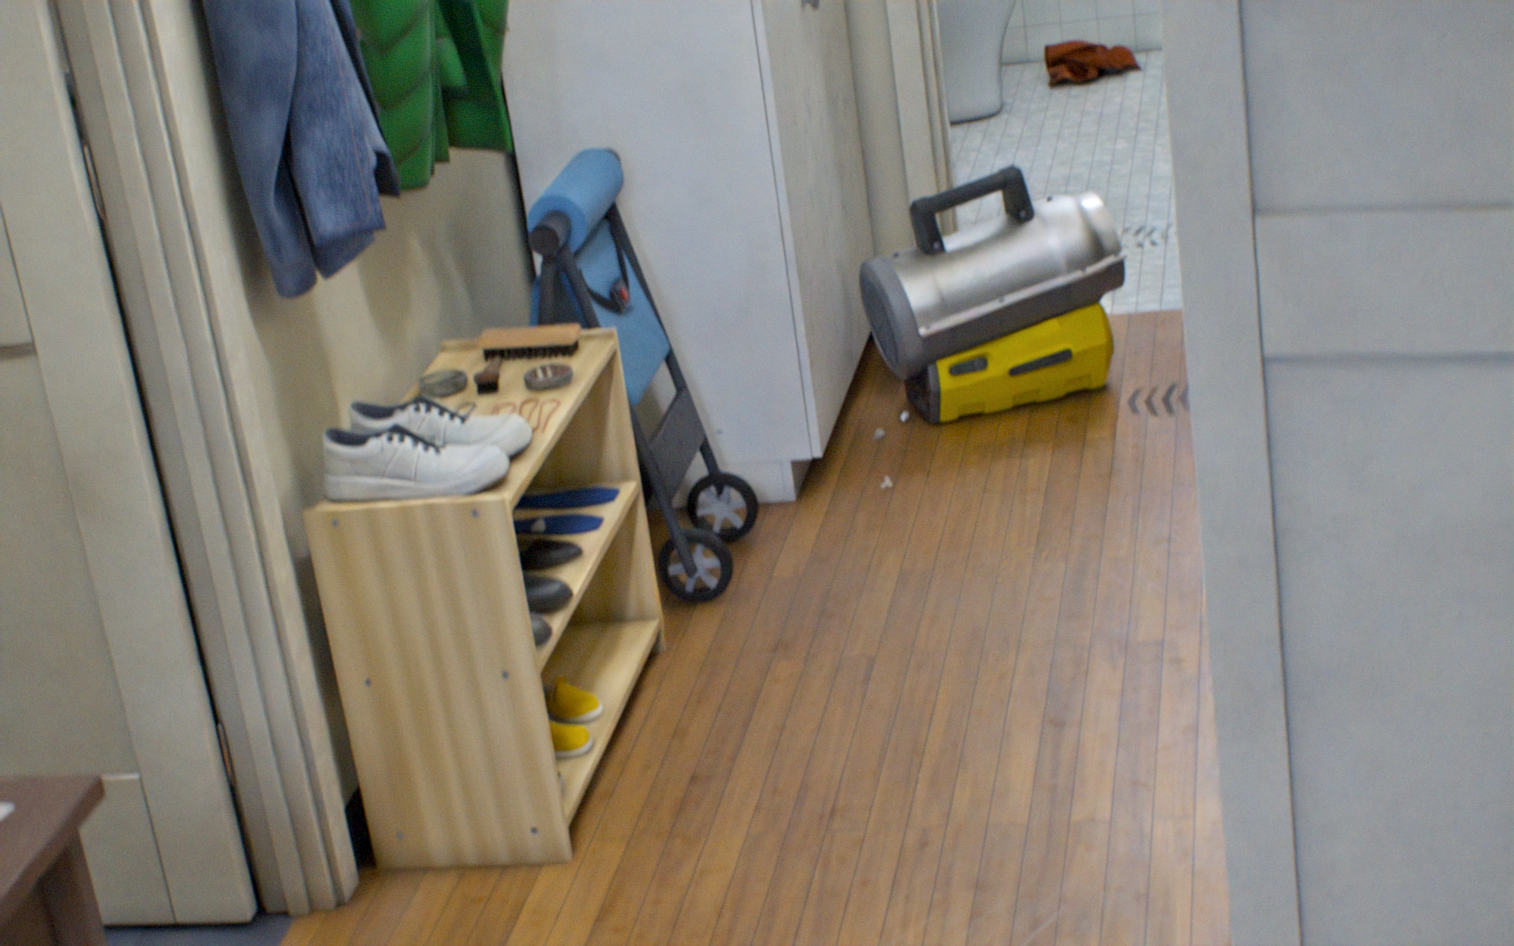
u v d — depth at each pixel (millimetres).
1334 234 2472
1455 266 2441
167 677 3564
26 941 2254
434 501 3570
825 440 4915
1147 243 6091
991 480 4870
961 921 3455
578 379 4005
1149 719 3907
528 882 3711
